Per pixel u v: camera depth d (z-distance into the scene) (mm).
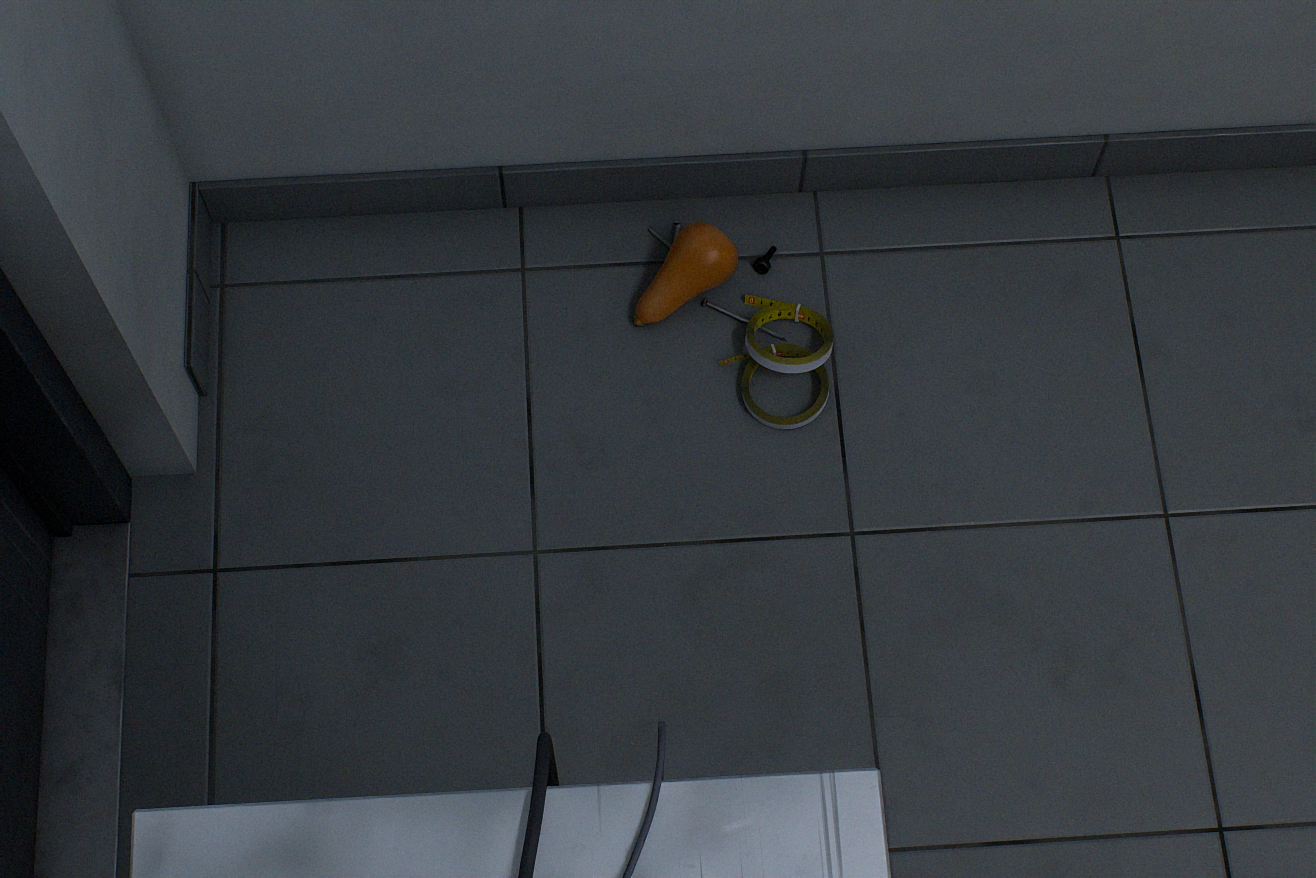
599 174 2013
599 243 2047
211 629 1885
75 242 1534
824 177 2046
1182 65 1914
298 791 1826
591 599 1899
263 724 1850
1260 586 1907
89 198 1585
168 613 1891
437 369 1991
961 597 1902
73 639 1876
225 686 1864
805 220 2059
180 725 1849
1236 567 1915
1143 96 1961
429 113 1908
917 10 1804
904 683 1868
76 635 1878
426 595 1899
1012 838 1813
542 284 2029
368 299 2021
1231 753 1844
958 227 2057
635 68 1860
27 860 1768
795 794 832
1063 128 2006
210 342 2002
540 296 2024
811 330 2010
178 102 1864
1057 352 2002
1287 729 1853
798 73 1885
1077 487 1946
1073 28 1846
